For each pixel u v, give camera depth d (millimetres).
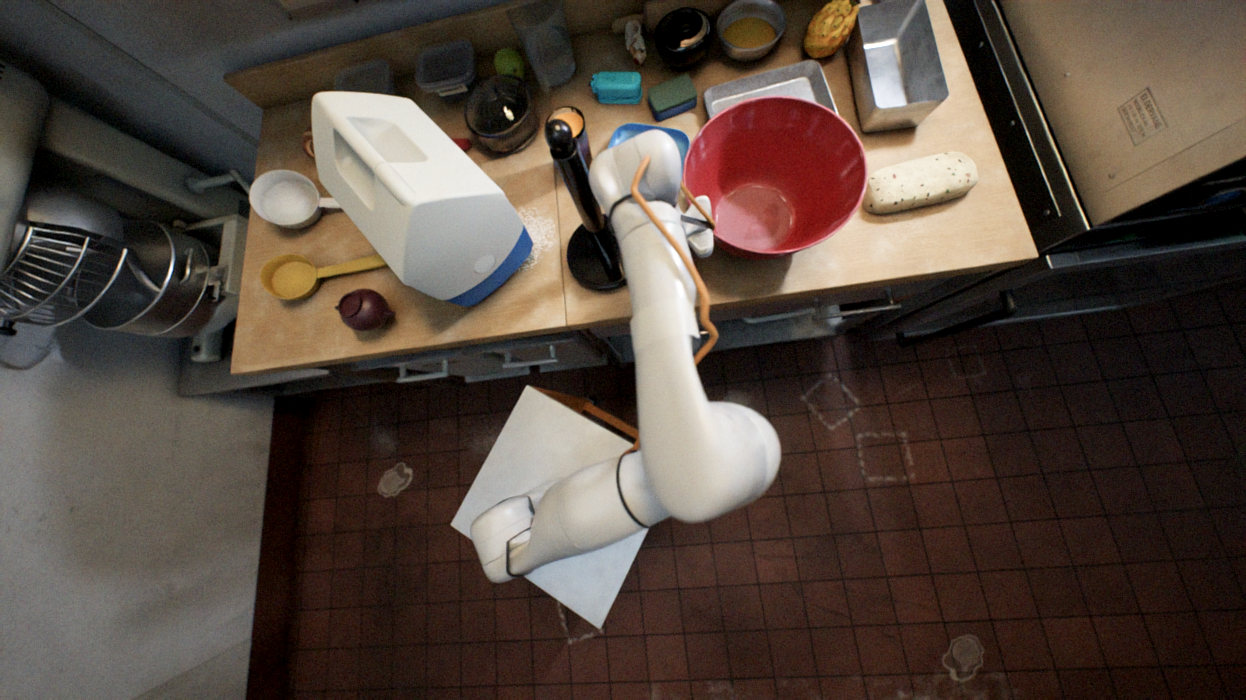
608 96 824
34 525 1018
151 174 1021
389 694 1499
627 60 857
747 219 733
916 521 1361
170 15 808
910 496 1379
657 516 386
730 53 783
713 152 679
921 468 1392
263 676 1492
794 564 1389
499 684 1449
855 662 1303
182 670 1267
